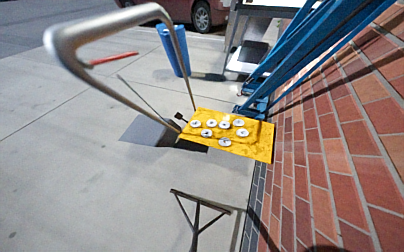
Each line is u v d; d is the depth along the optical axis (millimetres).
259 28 1474
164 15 226
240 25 1498
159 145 612
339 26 412
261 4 681
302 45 344
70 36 125
